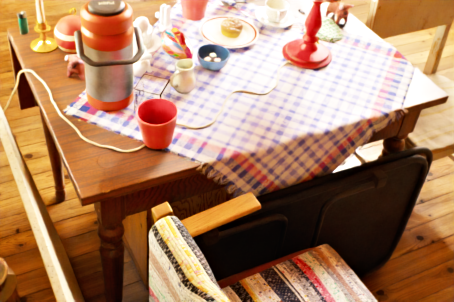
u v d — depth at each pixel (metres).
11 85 2.940
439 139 2.205
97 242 2.281
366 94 1.849
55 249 1.496
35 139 2.672
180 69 1.715
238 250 1.768
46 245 1.228
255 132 1.671
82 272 2.176
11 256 2.201
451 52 3.516
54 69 1.810
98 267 2.198
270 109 1.753
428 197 2.610
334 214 1.888
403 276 2.285
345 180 1.782
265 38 2.039
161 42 1.877
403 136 1.981
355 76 1.916
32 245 2.245
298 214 1.793
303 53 1.935
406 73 1.953
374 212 1.998
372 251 2.173
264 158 1.648
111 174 1.506
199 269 1.219
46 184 2.478
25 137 2.676
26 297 2.081
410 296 2.219
